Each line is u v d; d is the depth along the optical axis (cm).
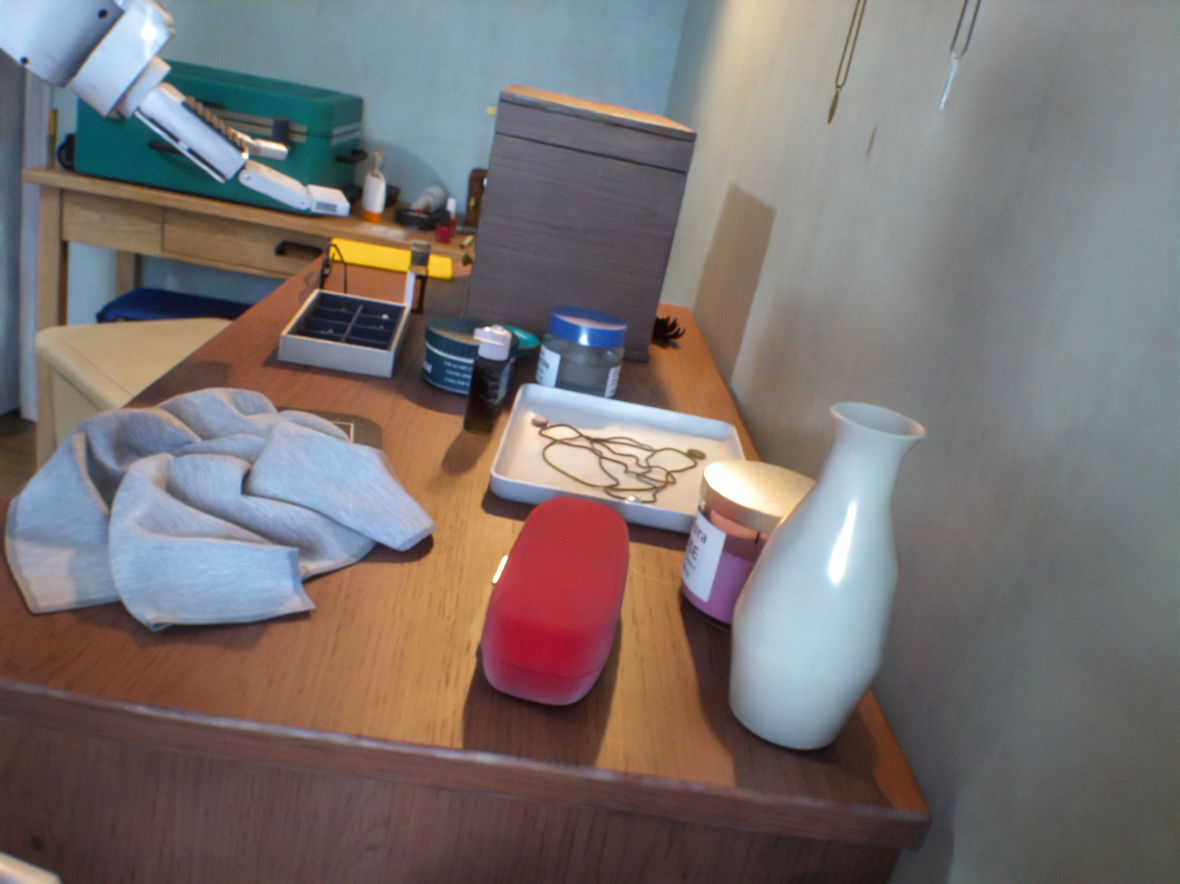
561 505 55.8
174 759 42.2
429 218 206.0
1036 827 37.9
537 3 222.5
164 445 56.9
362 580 51.9
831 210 80.9
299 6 220.4
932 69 63.7
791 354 84.8
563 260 99.5
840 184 79.7
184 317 212.0
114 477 53.7
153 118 72.1
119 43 69.8
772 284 96.2
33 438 243.5
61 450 51.8
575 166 96.2
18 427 247.3
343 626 47.6
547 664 43.5
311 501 54.1
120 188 186.5
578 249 99.2
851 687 43.7
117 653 42.1
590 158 96.0
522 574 47.4
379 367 82.2
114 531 47.2
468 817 44.0
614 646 50.9
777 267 95.5
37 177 184.8
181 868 44.5
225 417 60.0
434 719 42.5
